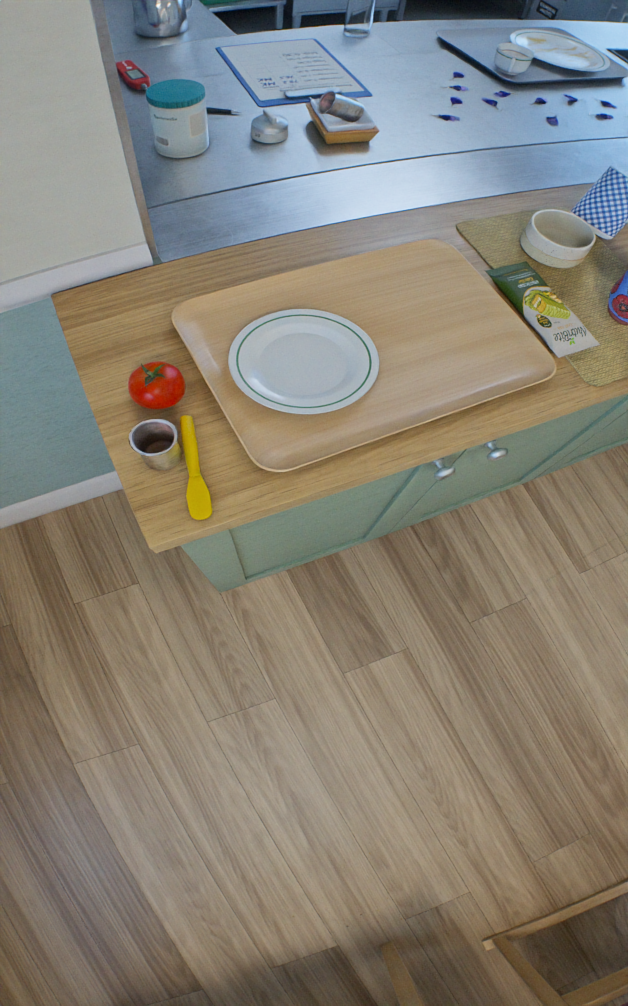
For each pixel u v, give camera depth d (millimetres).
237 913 1186
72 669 1407
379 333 775
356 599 1540
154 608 1490
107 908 1162
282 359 741
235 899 1201
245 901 1201
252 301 782
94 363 731
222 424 709
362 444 691
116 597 1493
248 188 880
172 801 1294
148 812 1277
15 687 1373
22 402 1034
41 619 1451
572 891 1245
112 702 1383
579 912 1208
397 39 1153
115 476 1518
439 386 749
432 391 745
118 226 723
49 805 1259
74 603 1476
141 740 1351
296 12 2588
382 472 709
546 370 762
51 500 1492
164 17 1047
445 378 754
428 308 799
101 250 754
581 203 847
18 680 1381
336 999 1099
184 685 1417
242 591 1526
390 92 1039
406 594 1554
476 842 1296
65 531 1551
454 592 1565
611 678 1492
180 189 872
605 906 1227
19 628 1435
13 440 1150
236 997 1086
